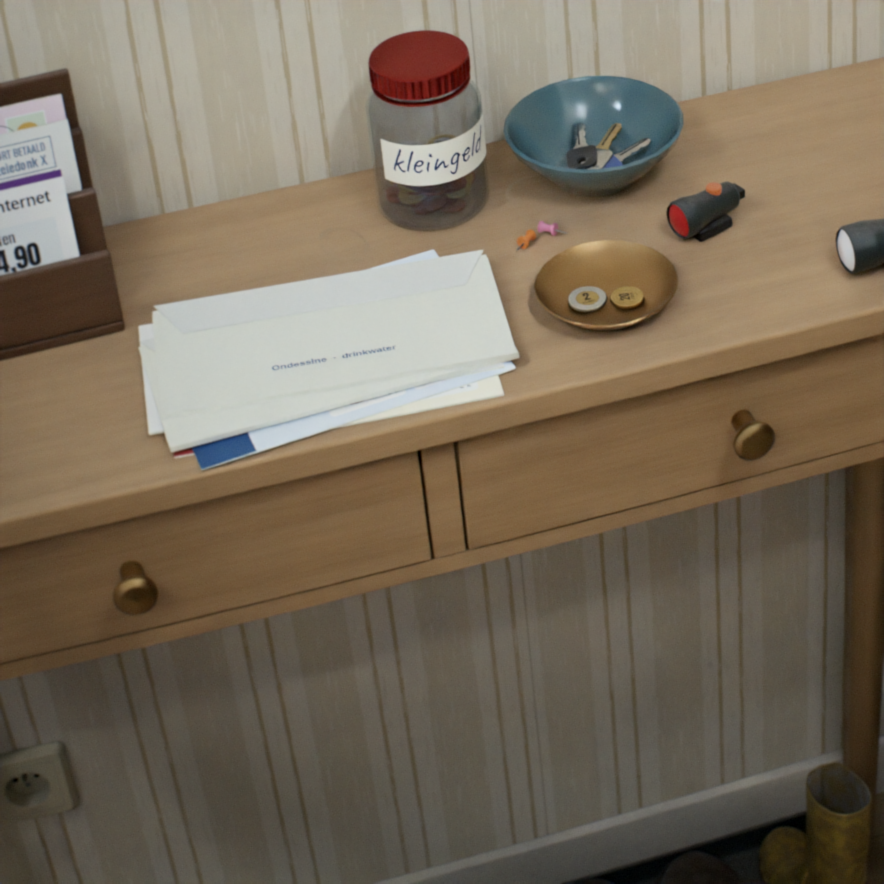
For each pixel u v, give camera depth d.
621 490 1.410
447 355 1.348
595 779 1.966
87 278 1.381
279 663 1.779
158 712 1.764
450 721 1.872
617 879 2.001
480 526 1.387
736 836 2.029
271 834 1.872
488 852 1.967
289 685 1.795
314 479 1.327
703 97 1.627
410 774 1.889
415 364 1.342
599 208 1.506
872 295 1.400
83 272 1.378
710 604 1.903
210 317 1.392
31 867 1.804
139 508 1.279
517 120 1.541
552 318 1.399
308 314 1.392
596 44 1.594
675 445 1.406
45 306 1.380
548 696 1.895
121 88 1.489
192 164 1.534
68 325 1.392
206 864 1.866
